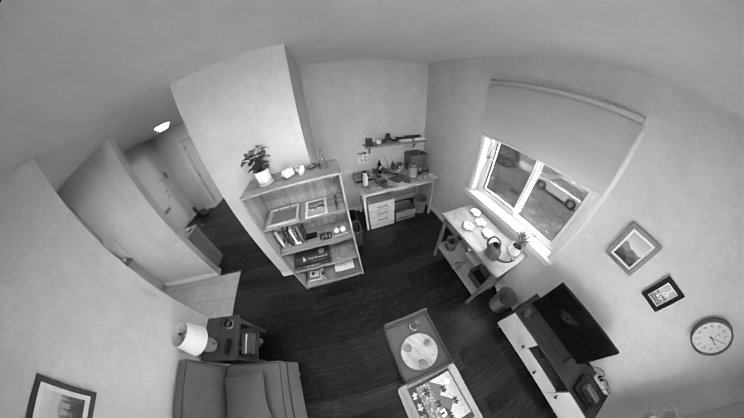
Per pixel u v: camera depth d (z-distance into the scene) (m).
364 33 0.782
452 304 1.743
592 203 0.699
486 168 1.774
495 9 0.351
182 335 0.694
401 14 0.530
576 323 0.698
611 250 0.574
